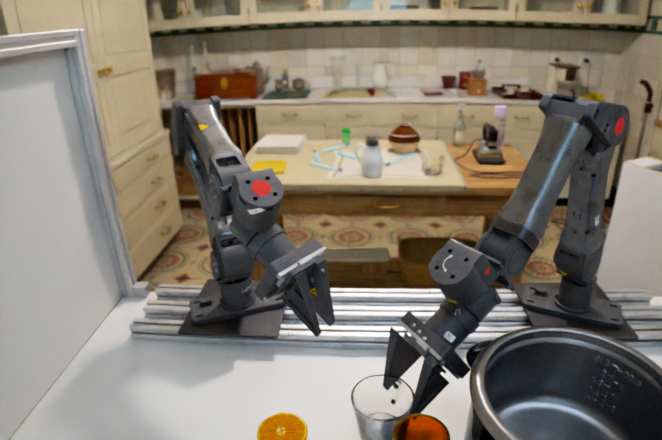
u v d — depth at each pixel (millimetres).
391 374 673
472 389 504
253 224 631
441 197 1836
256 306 887
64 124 792
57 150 775
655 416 499
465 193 1760
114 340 867
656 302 915
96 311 901
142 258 2622
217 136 770
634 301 903
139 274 2594
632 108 3264
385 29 3511
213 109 832
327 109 3268
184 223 3516
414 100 3171
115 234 935
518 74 3554
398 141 2078
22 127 684
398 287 2238
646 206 1945
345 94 3362
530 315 843
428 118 3224
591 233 736
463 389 732
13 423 657
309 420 687
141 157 2589
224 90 3313
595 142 648
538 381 619
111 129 2320
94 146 855
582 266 761
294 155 2152
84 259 862
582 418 595
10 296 662
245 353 832
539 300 868
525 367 606
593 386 586
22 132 685
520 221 620
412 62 3600
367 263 2288
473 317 614
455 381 749
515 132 3206
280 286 633
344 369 788
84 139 850
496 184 1770
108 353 832
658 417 493
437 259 601
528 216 615
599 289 908
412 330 635
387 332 837
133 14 2480
